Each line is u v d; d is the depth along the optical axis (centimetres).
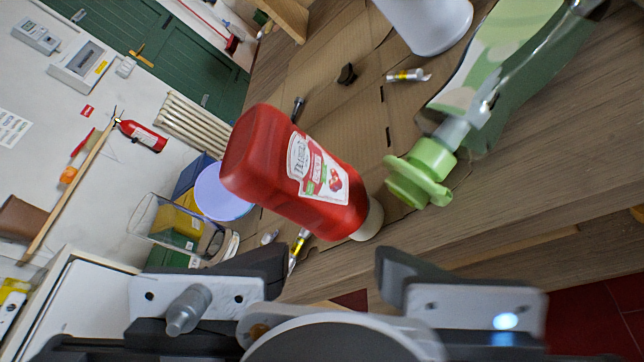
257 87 88.9
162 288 10.7
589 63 27.3
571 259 60.7
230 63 358.5
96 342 10.4
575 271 59.5
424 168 28.0
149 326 10.4
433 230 30.0
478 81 27.3
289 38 89.8
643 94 23.4
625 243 56.5
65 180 181.0
